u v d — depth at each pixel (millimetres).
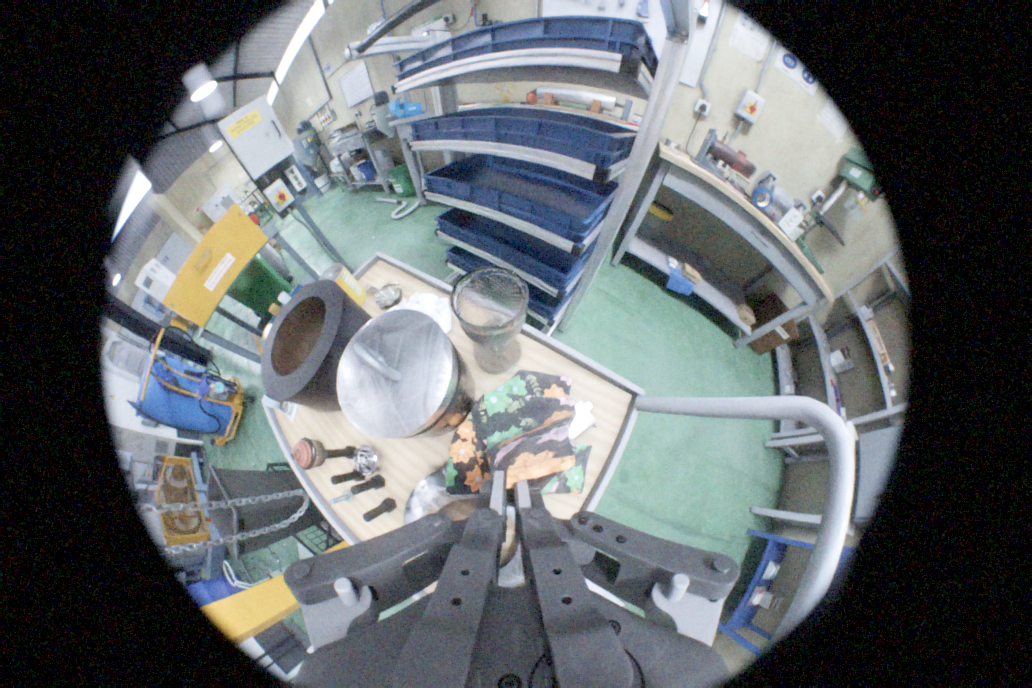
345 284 345
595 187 545
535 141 268
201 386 405
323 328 235
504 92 877
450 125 308
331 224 1770
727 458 693
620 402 313
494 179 584
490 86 852
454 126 307
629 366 975
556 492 236
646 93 154
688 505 623
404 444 288
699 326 1080
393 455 279
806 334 665
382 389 178
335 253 1089
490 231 716
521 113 436
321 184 2377
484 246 635
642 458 772
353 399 172
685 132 568
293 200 589
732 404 146
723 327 1079
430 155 1725
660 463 750
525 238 695
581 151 243
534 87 775
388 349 196
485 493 82
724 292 993
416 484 261
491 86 850
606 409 310
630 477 738
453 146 350
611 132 357
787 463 517
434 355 193
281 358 240
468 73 181
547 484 133
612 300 1156
